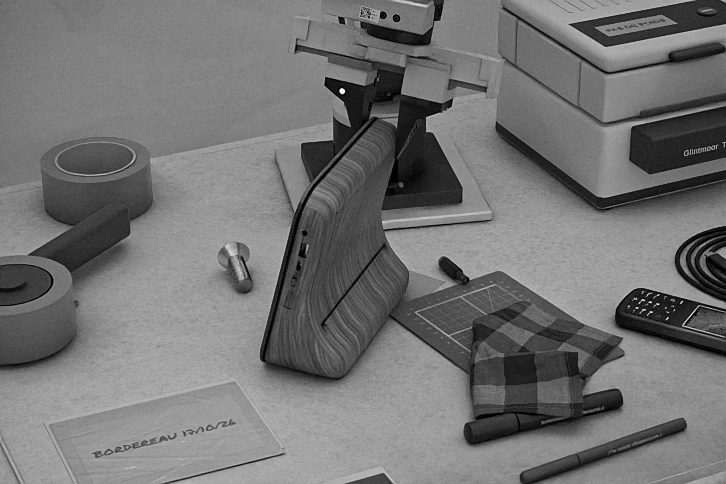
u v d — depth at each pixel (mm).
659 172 1752
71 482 1391
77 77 1988
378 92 1754
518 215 1789
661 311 1585
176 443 1433
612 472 1398
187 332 1591
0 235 1759
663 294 1612
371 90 1566
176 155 1920
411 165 1796
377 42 1522
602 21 1797
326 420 1465
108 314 1621
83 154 1832
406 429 1453
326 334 1504
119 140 1837
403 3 1443
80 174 1764
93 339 1582
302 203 1440
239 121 2080
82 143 1829
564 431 1448
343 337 1519
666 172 1805
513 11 1865
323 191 1446
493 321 1562
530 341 1544
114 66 1997
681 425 1444
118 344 1574
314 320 1494
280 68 2073
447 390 1504
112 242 1703
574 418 1461
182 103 2044
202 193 1838
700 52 1746
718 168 1834
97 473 1397
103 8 1965
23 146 1998
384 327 1597
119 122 2027
